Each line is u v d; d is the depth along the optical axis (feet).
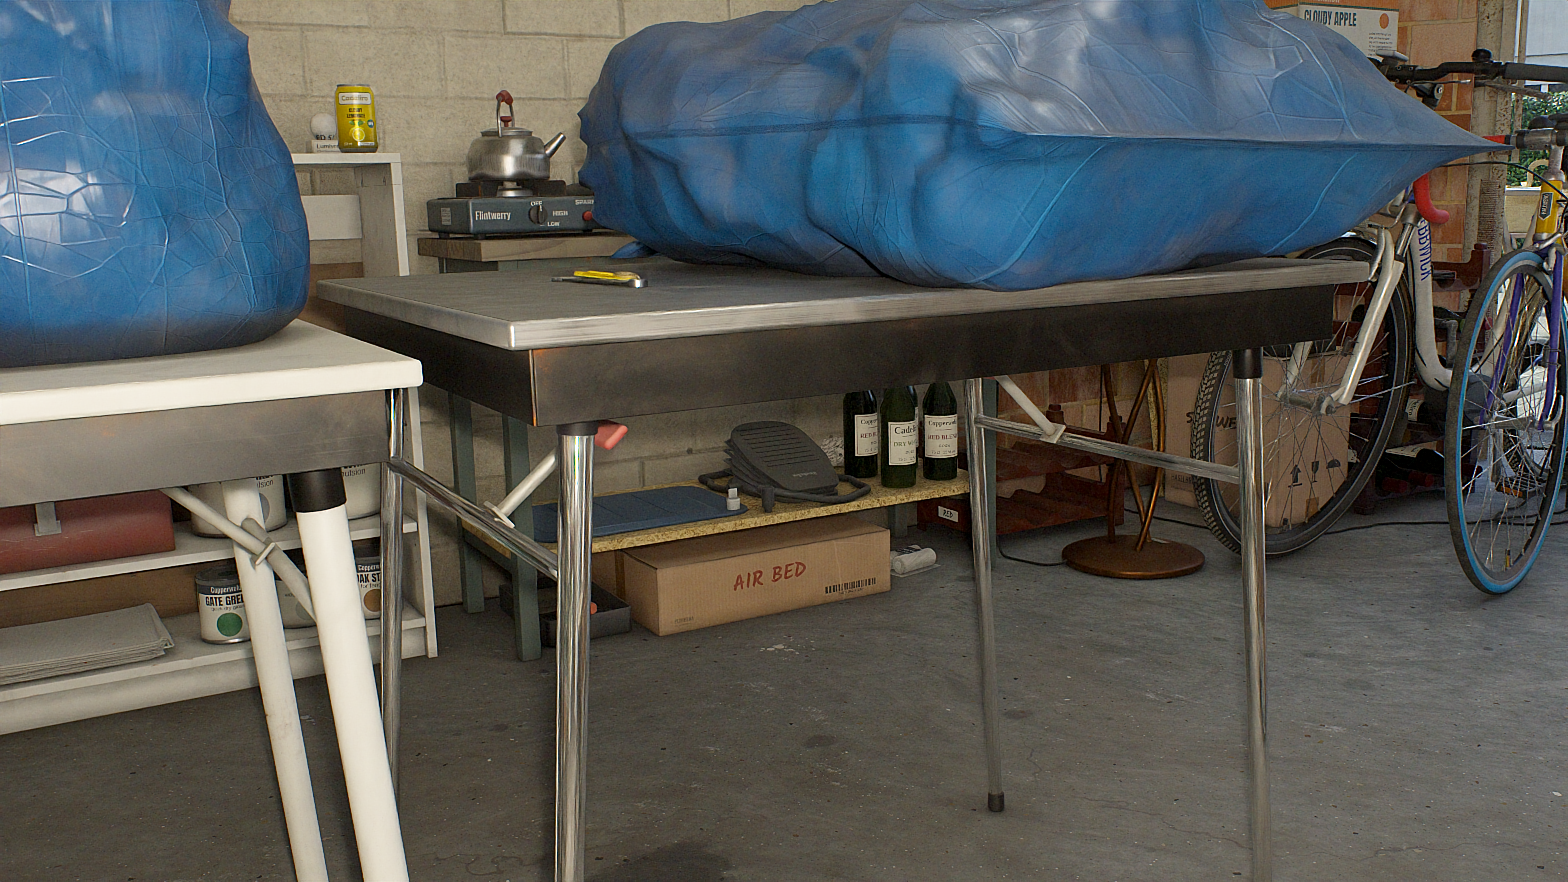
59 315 2.920
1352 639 7.891
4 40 2.788
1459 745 6.384
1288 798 5.881
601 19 8.929
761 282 3.698
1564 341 9.122
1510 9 12.060
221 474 2.834
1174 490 11.350
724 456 9.860
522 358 2.846
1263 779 4.425
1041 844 5.525
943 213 3.053
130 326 3.026
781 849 5.537
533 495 9.164
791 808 5.904
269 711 4.530
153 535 7.248
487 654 8.006
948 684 7.335
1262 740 4.395
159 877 5.434
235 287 3.134
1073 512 10.506
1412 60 12.366
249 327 3.267
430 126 8.474
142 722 7.079
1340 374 10.588
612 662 7.814
